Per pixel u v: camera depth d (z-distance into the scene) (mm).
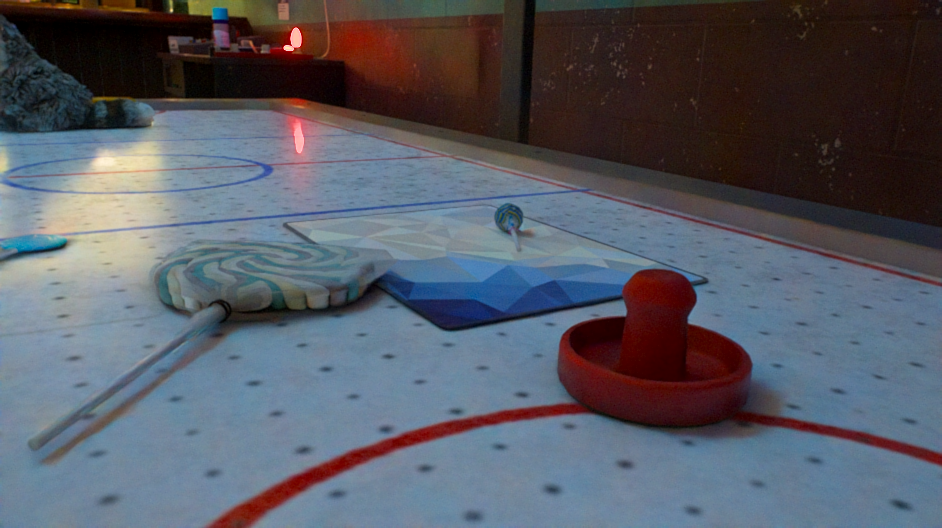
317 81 2927
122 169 979
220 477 288
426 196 864
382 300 499
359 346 420
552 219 764
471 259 596
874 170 1191
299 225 691
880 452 323
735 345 380
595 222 757
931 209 1123
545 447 318
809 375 401
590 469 302
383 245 630
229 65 2739
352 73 2908
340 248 540
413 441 319
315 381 374
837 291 552
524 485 289
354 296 484
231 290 446
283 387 366
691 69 1482
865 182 1206
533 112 1941
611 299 512
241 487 282
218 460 300
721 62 1419
